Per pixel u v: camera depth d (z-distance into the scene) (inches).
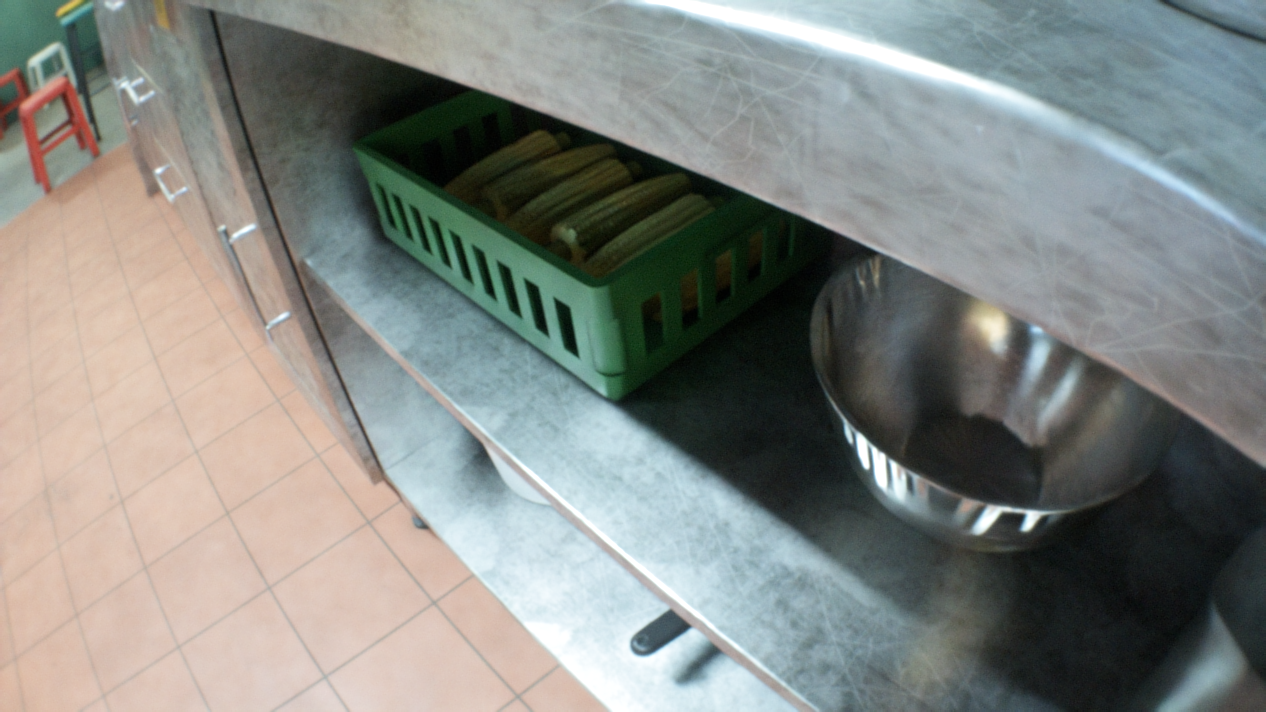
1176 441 19.47
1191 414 3.68
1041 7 5.27
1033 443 20.36
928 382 21.98
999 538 14.90
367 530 45.69
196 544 45.30
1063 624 15.91
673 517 20.40
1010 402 21.24
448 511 39.02
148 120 60.60
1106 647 14.99
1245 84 4.26
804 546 19.18
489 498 39.48
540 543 37.00
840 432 17.40
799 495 20.48
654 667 31.25
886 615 17.26
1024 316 4.54
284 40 27.56
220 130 28.81
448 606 41.08
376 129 32.52
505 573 35.79
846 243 29.34
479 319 27.93
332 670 38.00
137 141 85.86
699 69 5.70
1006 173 4.13
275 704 36.15
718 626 17.70
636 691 30.43
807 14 4.99
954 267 4.81
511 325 26.80
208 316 65.94
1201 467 18.41
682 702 29.80
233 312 65.89
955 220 4.61
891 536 19.02
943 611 17.04
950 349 22.05
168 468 51.01
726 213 22.93
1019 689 14.87
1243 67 4.61
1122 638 15.02
